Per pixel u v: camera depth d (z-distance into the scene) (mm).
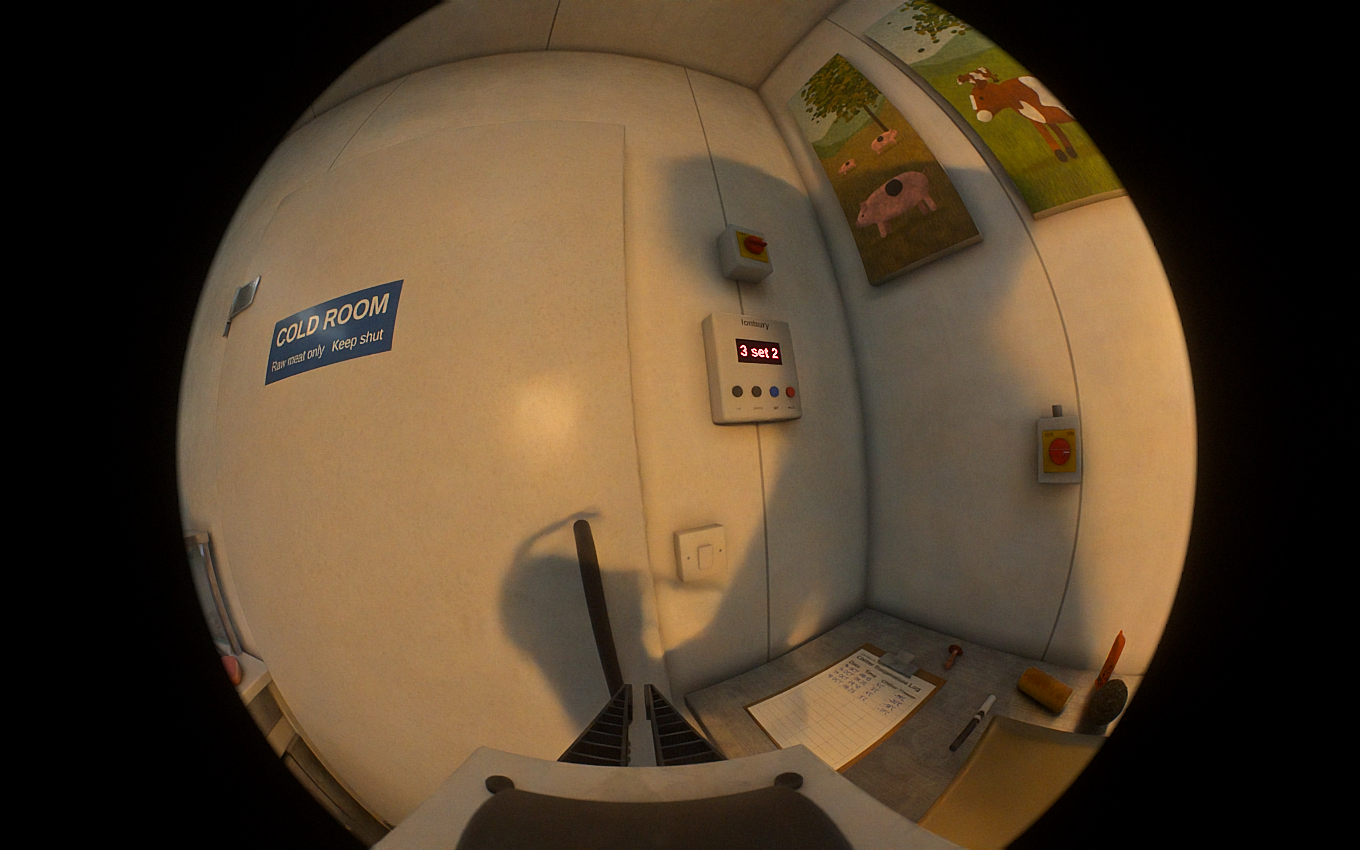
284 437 203
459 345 344
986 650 355
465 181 323
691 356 559
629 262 518
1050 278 226
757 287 626
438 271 324
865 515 733
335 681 190
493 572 353
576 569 398
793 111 610
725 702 466
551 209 390
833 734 326
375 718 213
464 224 334
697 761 71
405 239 291
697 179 585
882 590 686
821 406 678
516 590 364
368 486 283
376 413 292
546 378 393
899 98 306
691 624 539
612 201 430
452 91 296
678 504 539
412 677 274
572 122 393
